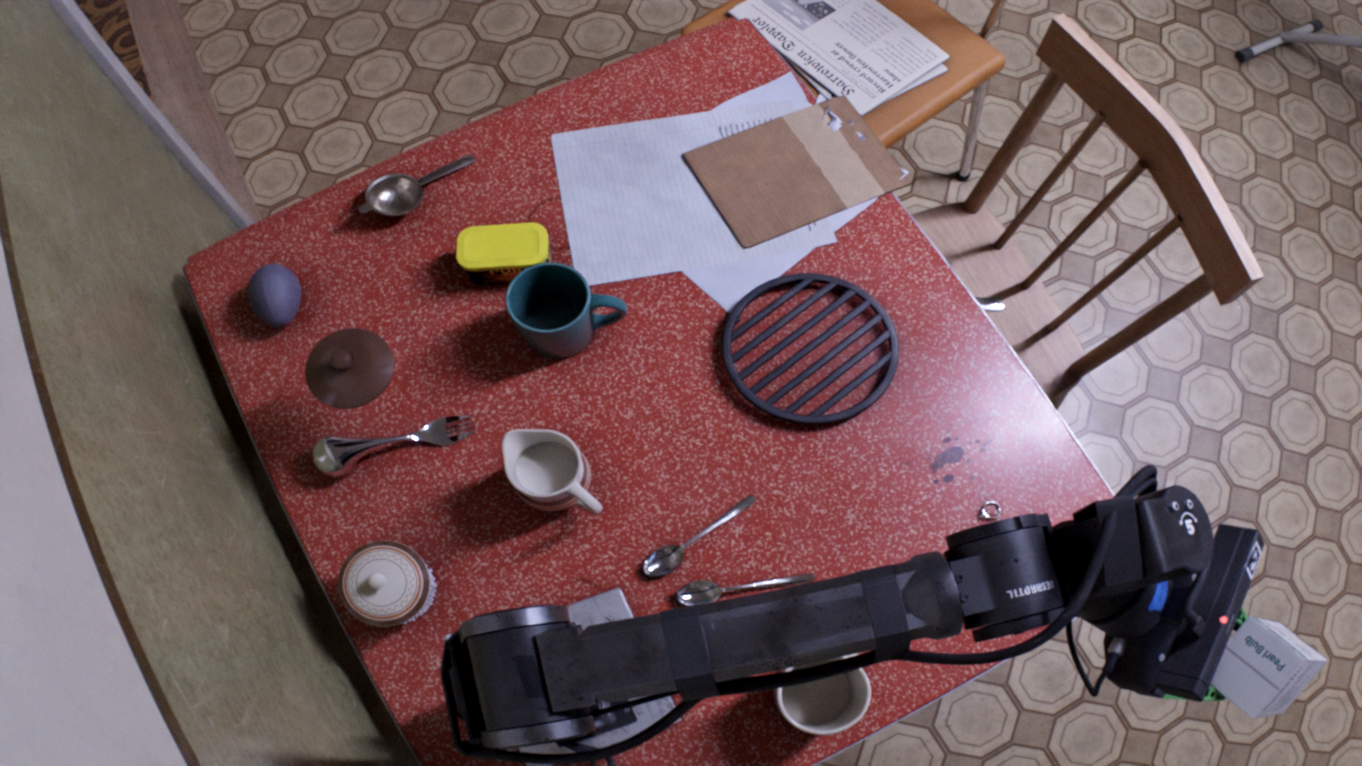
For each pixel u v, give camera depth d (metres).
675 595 0.993
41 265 0.748
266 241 1.126
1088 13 2.150
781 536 1.012
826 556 1.005
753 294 1.079
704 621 0.549
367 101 2.066
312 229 1.130
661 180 1.145
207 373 1.114
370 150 2.024
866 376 1.049
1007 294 1.413
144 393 0.870
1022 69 2.089
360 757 0.874
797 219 1.123
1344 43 1.913
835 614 0.549
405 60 2.101
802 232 1.122
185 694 0.616
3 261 0.667
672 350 1.078
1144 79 2.088
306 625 0.965
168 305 1.090
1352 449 1.797
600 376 1.069
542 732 0.530
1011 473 1.031
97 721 0.480
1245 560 0.580
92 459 0.681
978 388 1.062
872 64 1.516
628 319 1.090
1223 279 1.028
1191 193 1.037
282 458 1.040
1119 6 2.161
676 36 2.113
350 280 1.108
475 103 2.058
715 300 1.096
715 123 1.170
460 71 2.088
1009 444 1.042
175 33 2.150
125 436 0.771
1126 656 0.627
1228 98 2.077
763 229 1.119
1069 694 1.657
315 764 0.761
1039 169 2.003
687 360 1.074
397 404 1.059
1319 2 2.206
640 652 0.544
